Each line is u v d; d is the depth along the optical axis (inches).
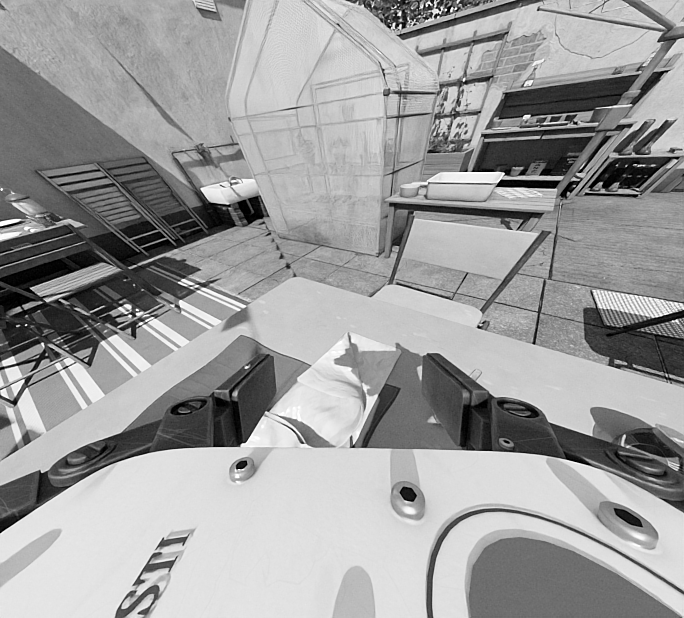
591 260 64.16
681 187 96.85
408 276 66.20
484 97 104.13
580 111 94.06
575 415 11.45
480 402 2.69
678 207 86.67
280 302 21.29
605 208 92.37
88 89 69.52
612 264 61.80
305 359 15.77
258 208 122.28
